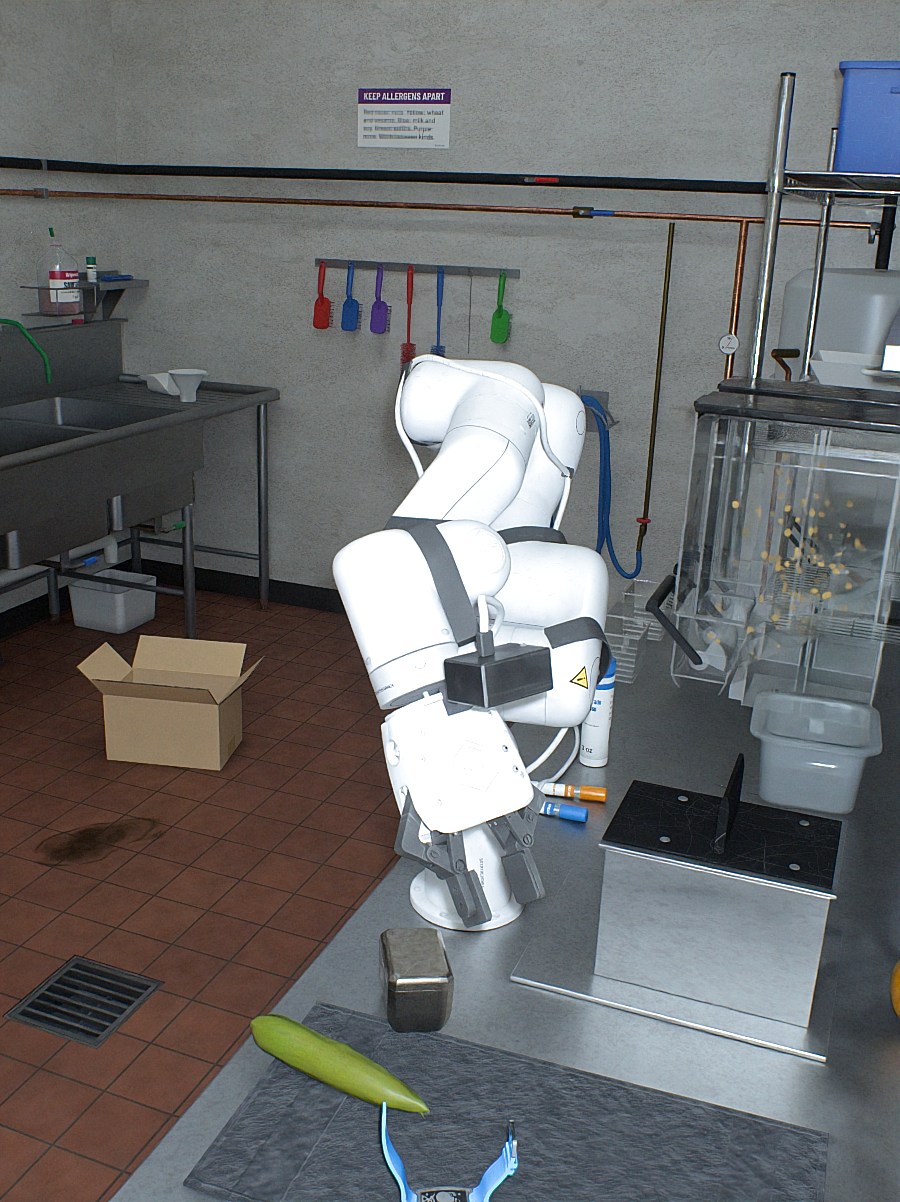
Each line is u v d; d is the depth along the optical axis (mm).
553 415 1267
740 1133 957
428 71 4136
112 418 4301
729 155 3857
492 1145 936
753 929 1075
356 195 4364
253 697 4041
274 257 4557
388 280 4414
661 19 3812
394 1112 967
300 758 3611
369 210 4363
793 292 3463
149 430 3864
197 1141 933
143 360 4907
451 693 859
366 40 4184
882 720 1787
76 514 3643
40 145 4270
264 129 4421
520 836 924
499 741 930
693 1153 935
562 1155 928
